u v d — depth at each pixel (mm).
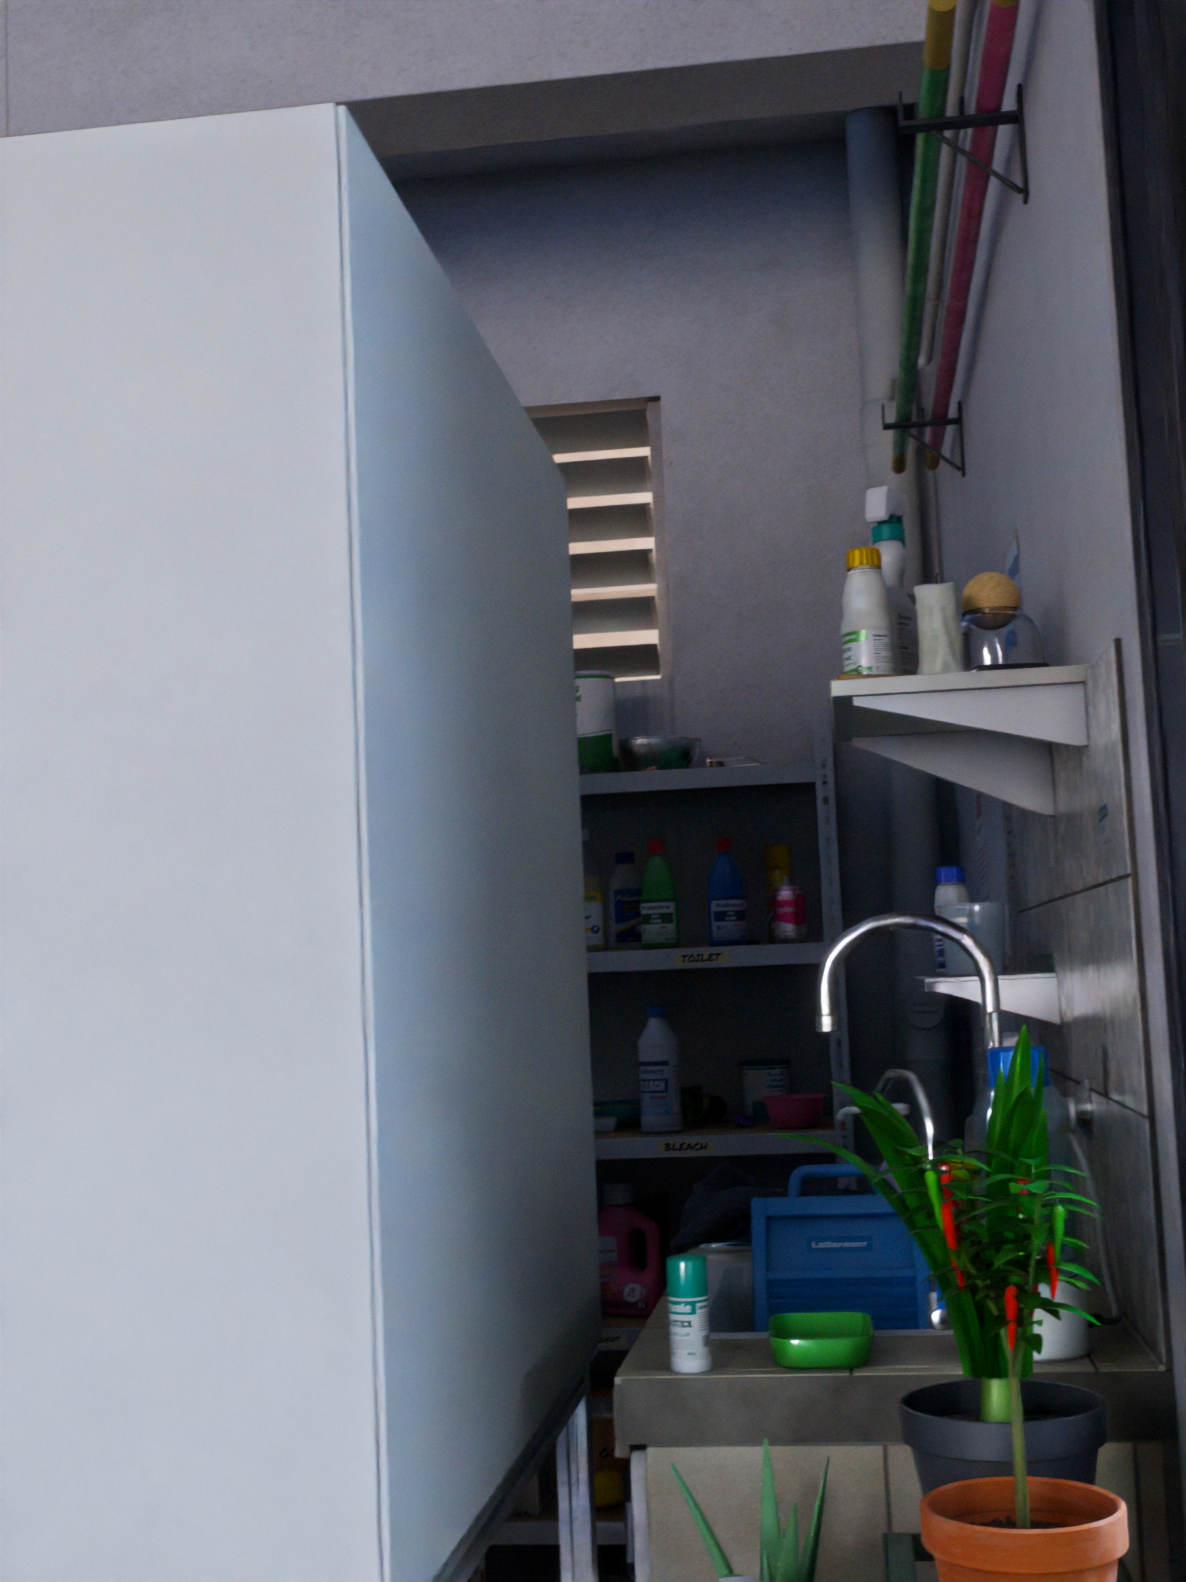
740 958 3811
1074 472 1861
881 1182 1399
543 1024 2041
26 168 1416
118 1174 1334
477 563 1811
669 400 4362
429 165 4418
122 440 1385
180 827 1351
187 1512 1304
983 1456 1335
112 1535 1310
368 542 1389
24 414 1397
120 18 3274
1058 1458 1333
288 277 1379
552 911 2146
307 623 1352
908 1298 2137
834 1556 1579
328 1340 1302
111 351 1392
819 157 4368
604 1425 3923
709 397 4350
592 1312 2279
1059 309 1906
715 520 4321
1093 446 1721
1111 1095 1787
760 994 4207
